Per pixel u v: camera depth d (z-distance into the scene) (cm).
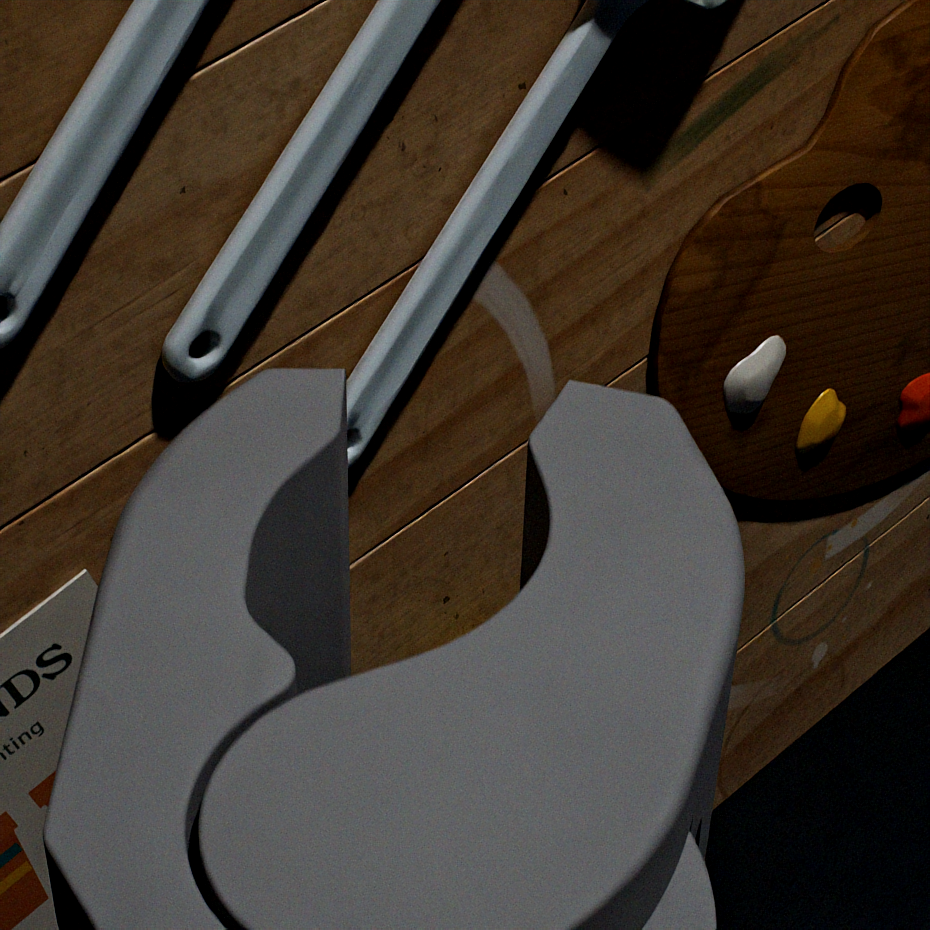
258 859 17.7
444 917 17.2
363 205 49.6
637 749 19.0
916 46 61.5
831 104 60.4
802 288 64.1
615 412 25.5
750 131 58.7
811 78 59.4
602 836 18.1
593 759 18.9
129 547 21.6
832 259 64.4
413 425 55.2
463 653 20.2
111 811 18.2
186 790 18.4
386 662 59.9
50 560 48.6
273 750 18.9
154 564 21.3
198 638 20.3
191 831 18.6
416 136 49.6
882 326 68.6
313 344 50.9
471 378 55.8
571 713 19.5
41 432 46.3
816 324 65.7
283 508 23.2
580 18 50.4
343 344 51.7
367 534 56.2
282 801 18.3
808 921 284.4
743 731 77.8
